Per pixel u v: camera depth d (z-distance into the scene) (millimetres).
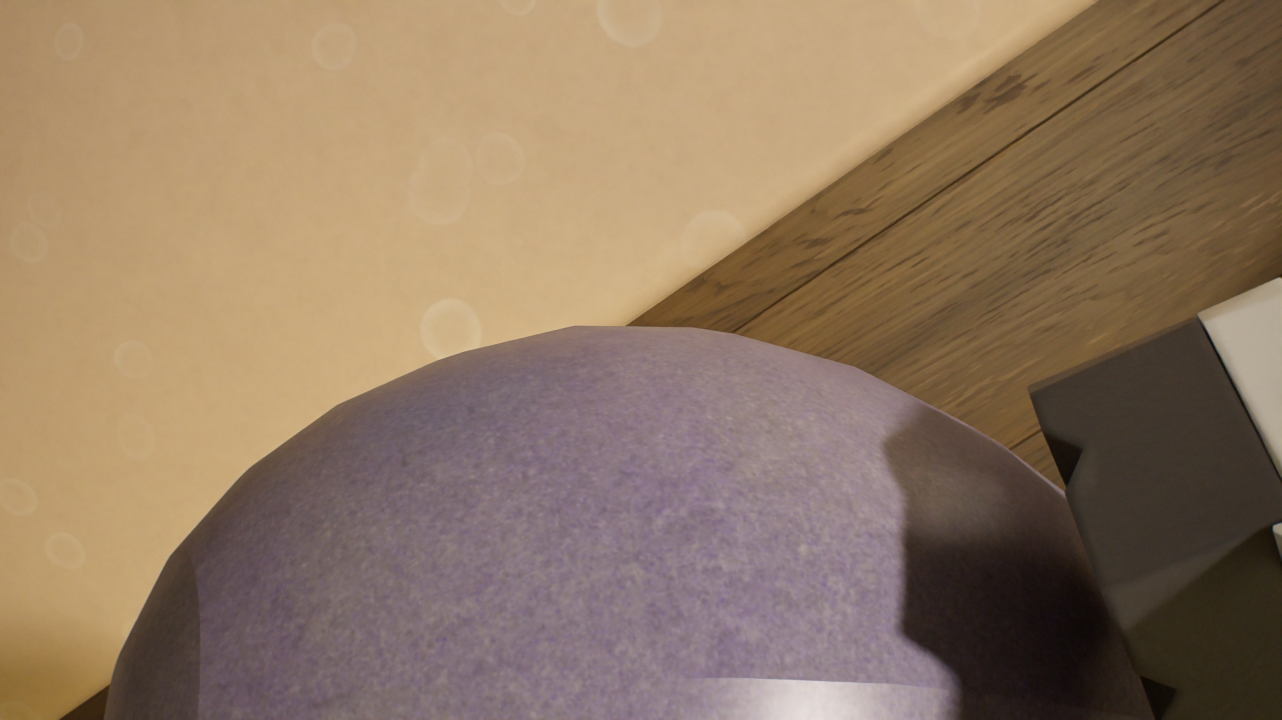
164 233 202
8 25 195
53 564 219
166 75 196
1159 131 1047
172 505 214
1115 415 79
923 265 1092
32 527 218
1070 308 1091
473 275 200
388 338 203
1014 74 1046
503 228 197
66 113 198
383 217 199
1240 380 76
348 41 192
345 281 202
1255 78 1030
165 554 217
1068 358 1102
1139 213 1066
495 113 193
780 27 187
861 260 1095
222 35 193
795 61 188
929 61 186
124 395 210
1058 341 1099
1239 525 70
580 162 194
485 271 199
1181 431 76
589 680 76
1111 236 1073
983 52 186
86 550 218
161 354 207
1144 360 80
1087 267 1081
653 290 199
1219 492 72
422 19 190
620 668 76
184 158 199
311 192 198
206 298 204
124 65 196
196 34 194
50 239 204
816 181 193
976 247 1085
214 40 194
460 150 195
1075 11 185
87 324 207
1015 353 1105
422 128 195
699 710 76
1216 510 71
